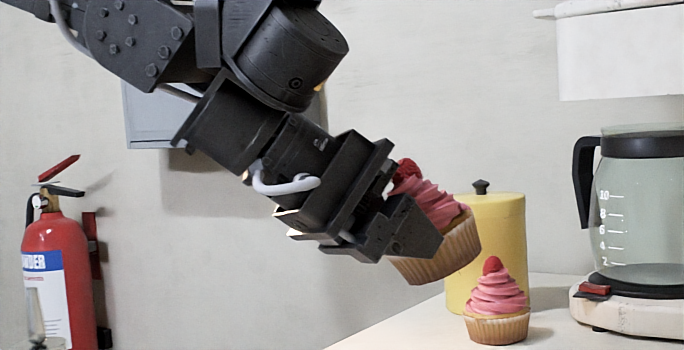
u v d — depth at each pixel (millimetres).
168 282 1572
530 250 1132
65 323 1578
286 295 1401
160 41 510
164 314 1589
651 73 725
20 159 1804
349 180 504
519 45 1105
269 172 510
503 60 1121
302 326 1389
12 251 1866
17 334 1895
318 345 1373
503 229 866
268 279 1421
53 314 1572
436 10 1171
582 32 753
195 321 1541
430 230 511
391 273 1270
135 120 1425
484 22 1131
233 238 1458
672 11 710
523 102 1112
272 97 490
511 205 867
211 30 493
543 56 1088
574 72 762
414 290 1250
